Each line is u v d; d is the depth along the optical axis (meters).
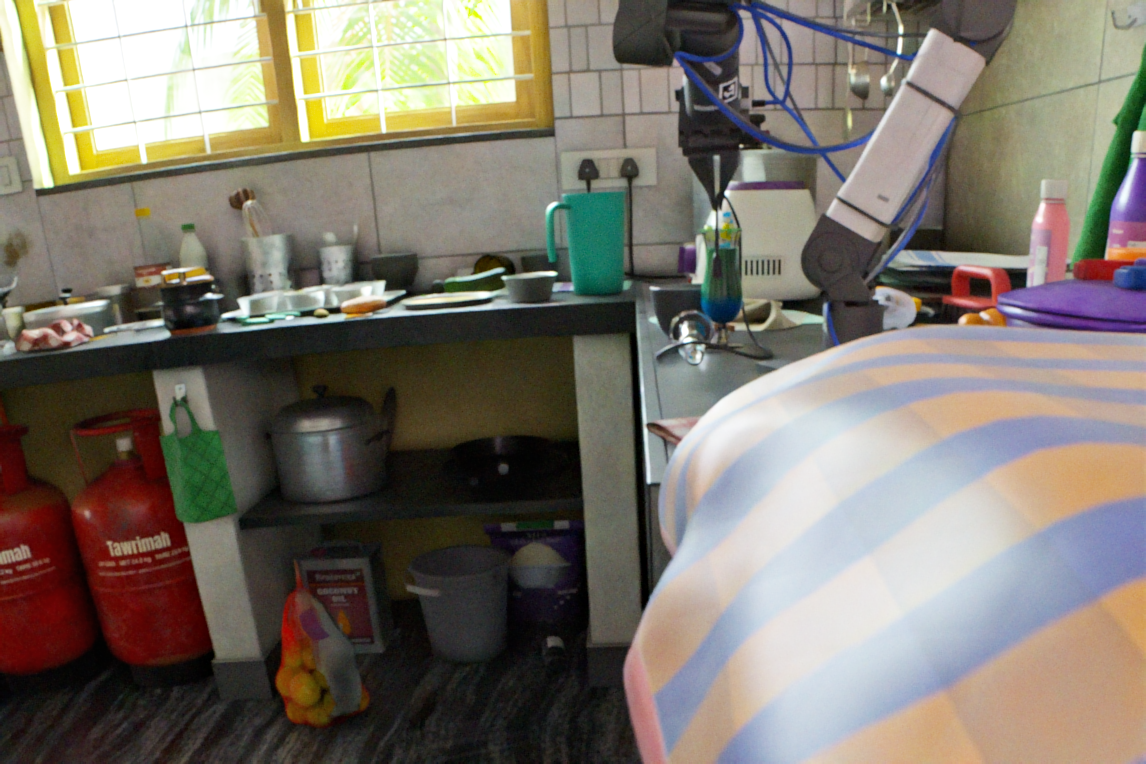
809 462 0.316
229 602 2.170
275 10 2.105
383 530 2.683
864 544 0.264
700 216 1.907
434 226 2.273
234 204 2.191
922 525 0.249
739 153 0.979
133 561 2.163
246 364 2.137
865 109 2.105
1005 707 0.182
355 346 1.855
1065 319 0.676
